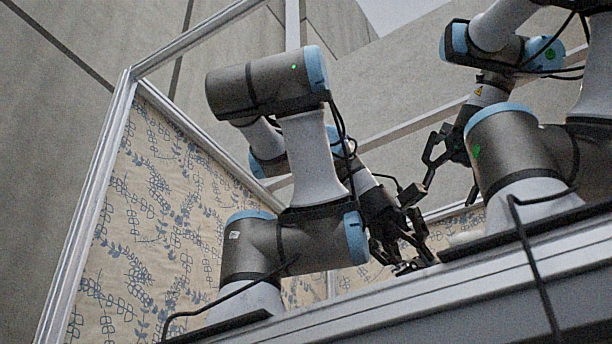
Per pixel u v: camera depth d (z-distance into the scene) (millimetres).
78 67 2950
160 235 1169
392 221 952
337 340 544
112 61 3227
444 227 1702
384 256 995
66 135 2685
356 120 2414
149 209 1170
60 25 2953
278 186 1620
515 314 460
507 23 729
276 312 687
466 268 511
